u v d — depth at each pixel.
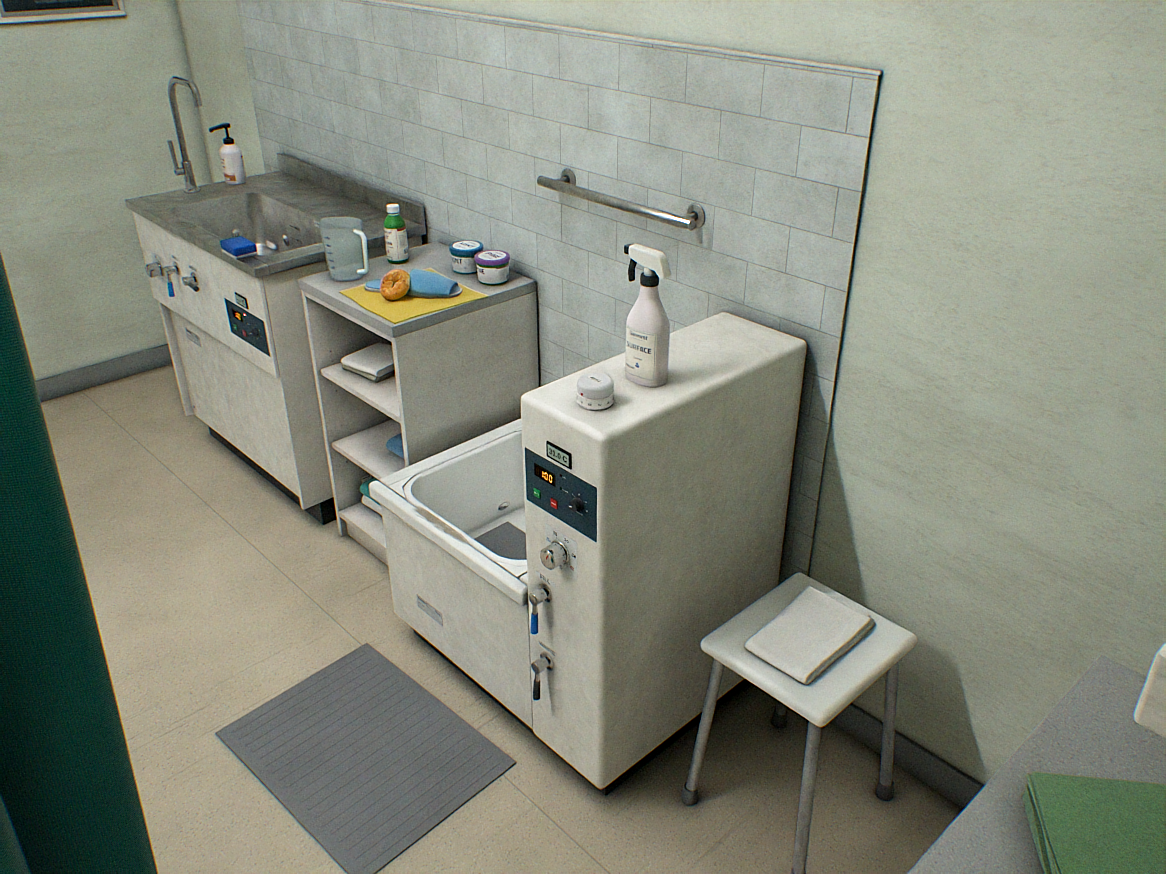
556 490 1.842
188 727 2.398
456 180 2.777
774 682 1.868
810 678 1.864
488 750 2.322
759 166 1.994
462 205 2.797
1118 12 1.449
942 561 2.008
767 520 2.197
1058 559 1.817
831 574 2.247
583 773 2.146
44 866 0.875
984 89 1.624
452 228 2.874
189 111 3.885
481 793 2.220
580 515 1.812
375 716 2.417
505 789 2.230
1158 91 1.446
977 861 1.061
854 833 2.129
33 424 0.686
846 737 2.364
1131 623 1.757
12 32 3.396
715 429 1.914
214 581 2.894
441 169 2.812
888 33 1.711
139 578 2.908
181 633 2.695
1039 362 1.714
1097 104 1.510
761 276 2.087
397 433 2.972
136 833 0.889
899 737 2.251
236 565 2.961
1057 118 1.558
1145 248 1.529
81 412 3.814
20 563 0.730
